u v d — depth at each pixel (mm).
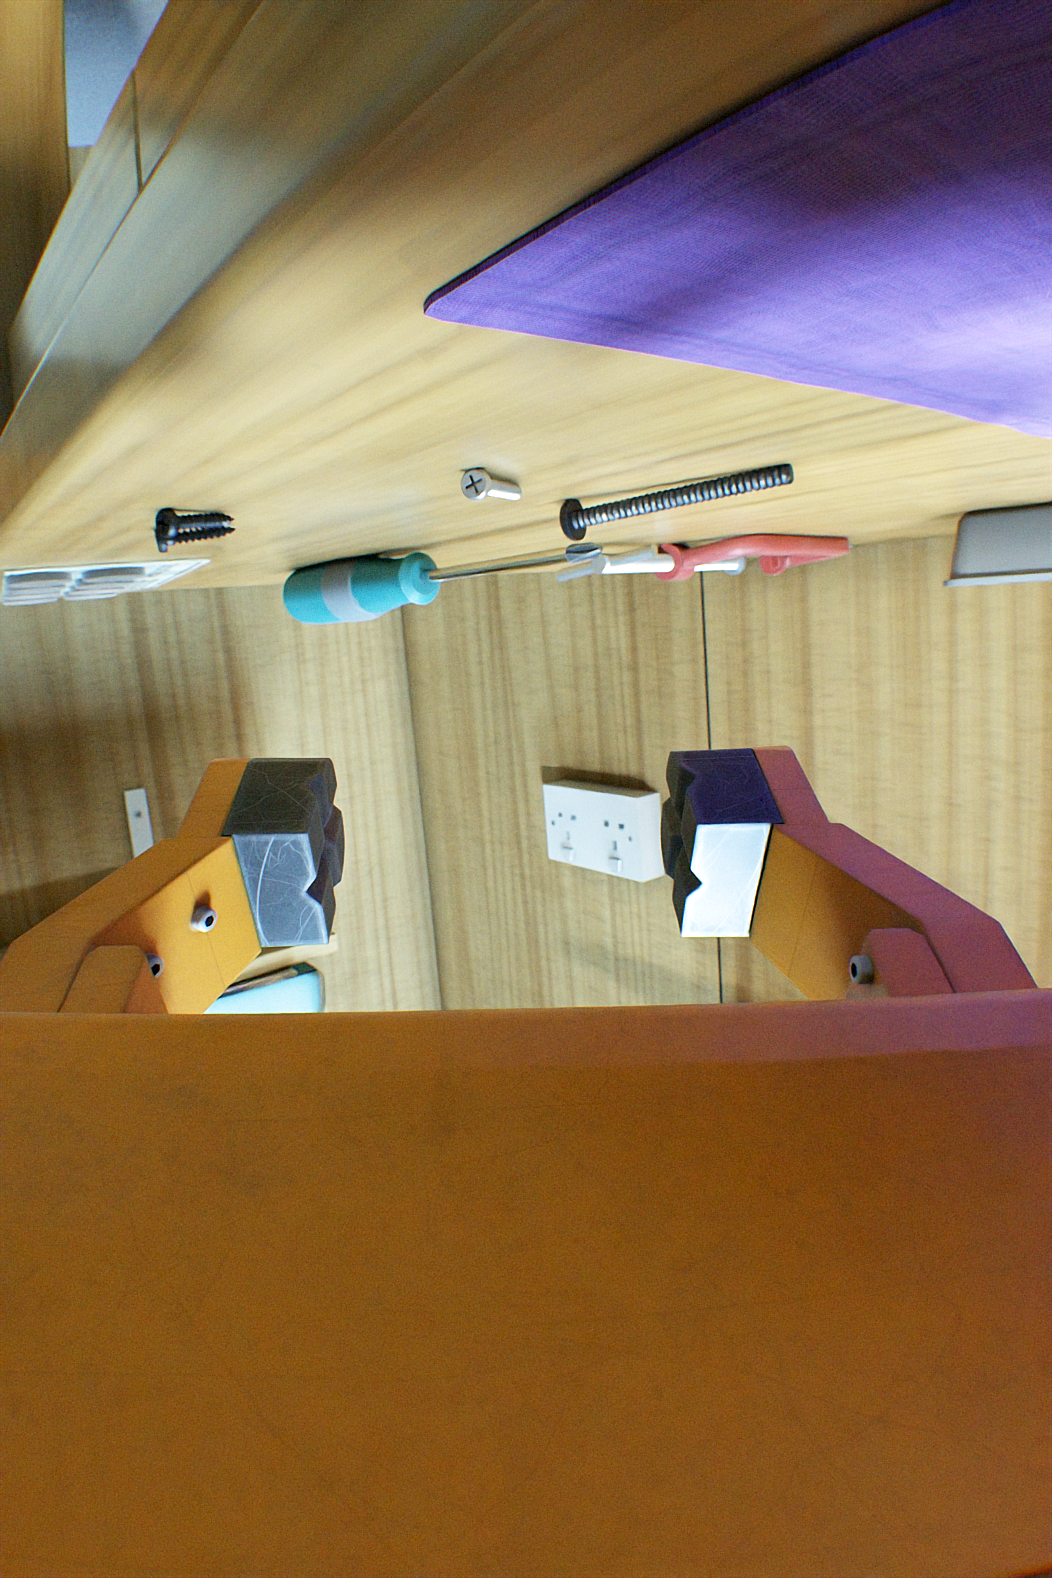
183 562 338
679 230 78
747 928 104
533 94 56
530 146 63
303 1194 53
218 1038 63
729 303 99
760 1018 63
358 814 1209
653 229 77
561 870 1029
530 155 64
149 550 298
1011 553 387
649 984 939
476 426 158
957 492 321
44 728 962
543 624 981
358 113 62
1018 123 58
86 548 274
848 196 72
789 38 50
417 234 77
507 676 1051
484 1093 58
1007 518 388
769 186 70
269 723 1121
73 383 142
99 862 1009
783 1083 58
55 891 982
